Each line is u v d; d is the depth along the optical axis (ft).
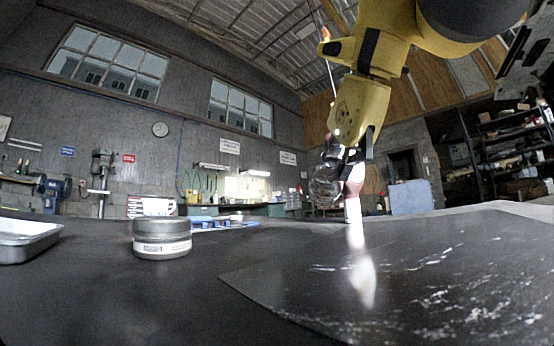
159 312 0.209
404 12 0.464
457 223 0.552
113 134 7.313
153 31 9.851
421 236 0.539
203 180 10.820
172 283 0.332
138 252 0.464
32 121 3.890
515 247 0.189
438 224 0.633
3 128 2.596
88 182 5.898
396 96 14.923
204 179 10.894
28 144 3.679
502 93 5.321
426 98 12.758
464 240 0.362
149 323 0.173
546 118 4.874
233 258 0.575
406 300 0.209
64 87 5.099
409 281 0.267
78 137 5.798
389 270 0.344
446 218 0.695
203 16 12.141
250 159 14.783
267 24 14.737
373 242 0.614
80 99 5.998
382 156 15.292
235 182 12.909
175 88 10.829
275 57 19.688
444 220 0.669
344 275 0.371
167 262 0.469
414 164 14.367
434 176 11.611
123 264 0.376
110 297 0.204
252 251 0.672
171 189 9.339
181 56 11.341
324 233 0.955
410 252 0.420
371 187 15.498
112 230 0.795
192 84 11.967
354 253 0.526
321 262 0.487
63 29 4.836
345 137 0.761
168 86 10.408
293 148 19.728
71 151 5.431
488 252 0.237
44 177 3.867
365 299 0.249
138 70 9.084
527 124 6.168
